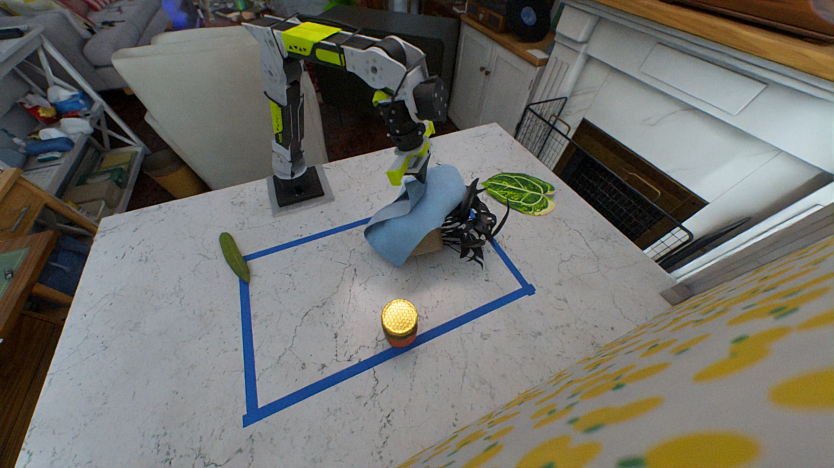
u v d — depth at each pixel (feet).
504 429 0.958
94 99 5.682
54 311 3.915
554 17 5.147
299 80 1.836
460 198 2.000
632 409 0.529
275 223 2.566
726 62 2.355
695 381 0.502
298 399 1.694
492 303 2.108
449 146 3.378
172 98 4.148
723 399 0.389
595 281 2.244
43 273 3.946
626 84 3.471
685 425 0.375
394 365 1.824
